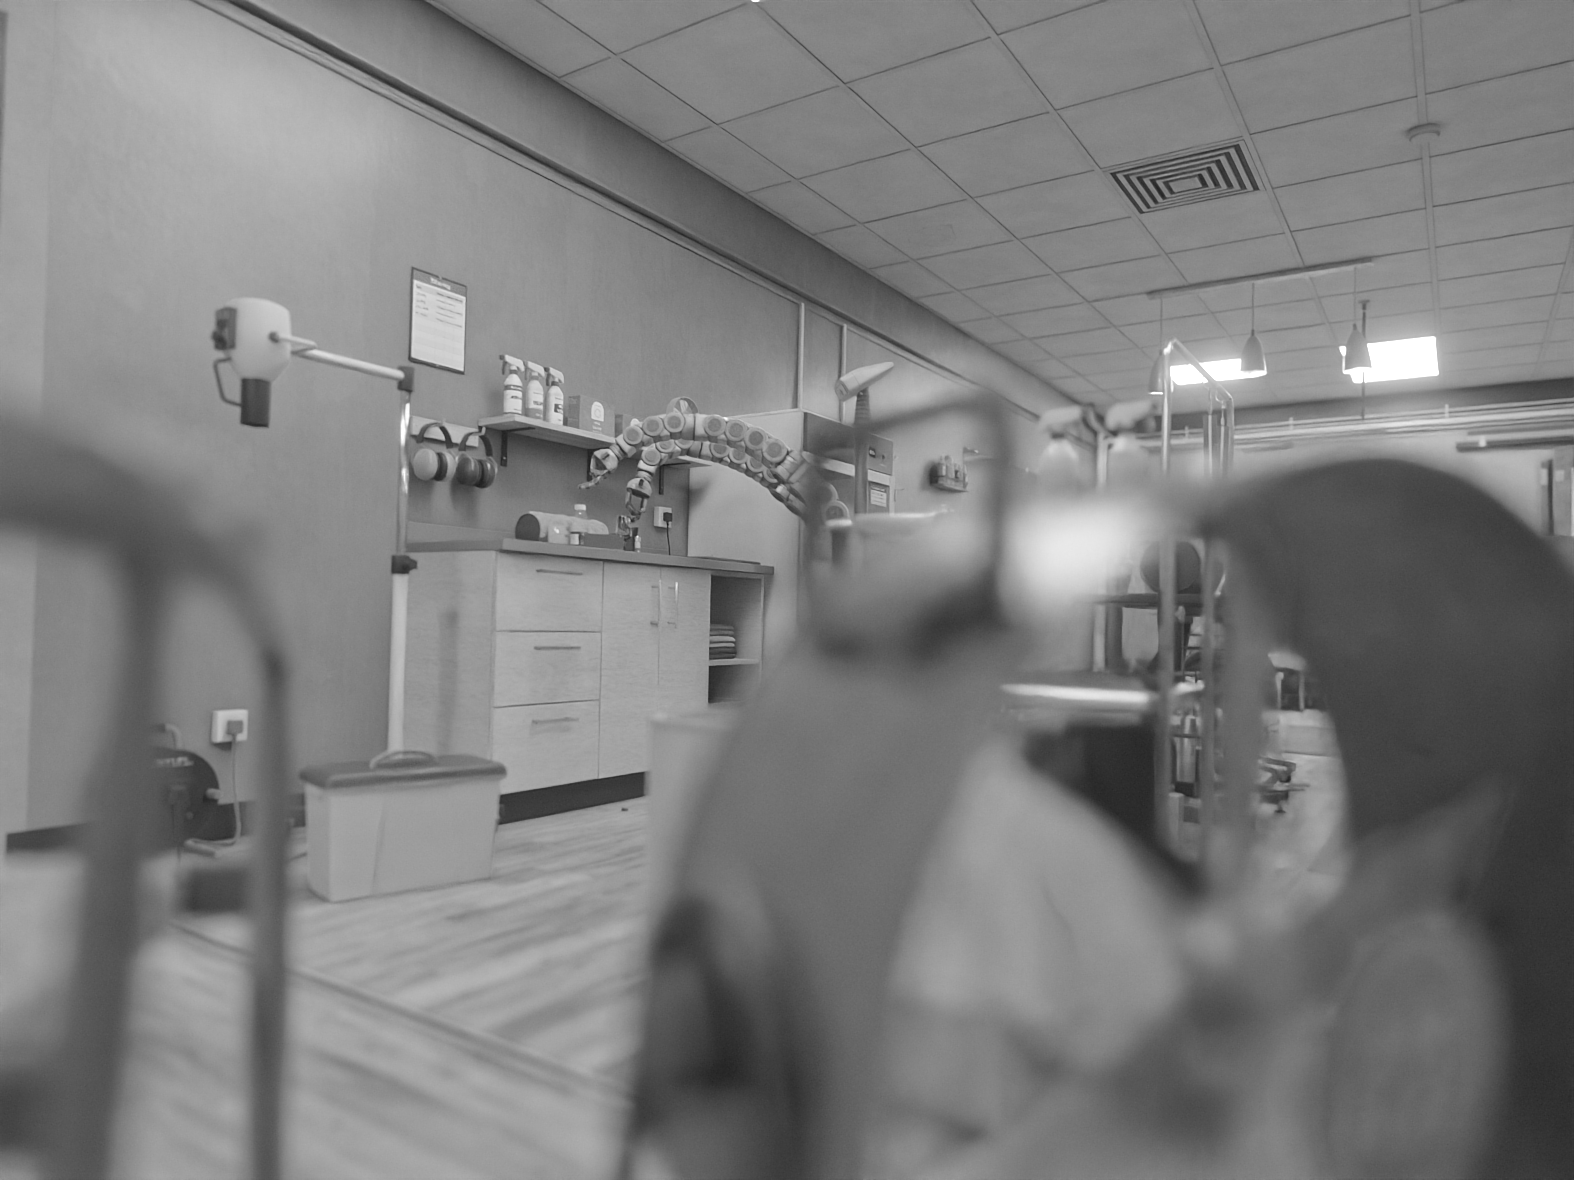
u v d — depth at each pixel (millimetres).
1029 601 452
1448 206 4849
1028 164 4519
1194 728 445
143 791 477
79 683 2566
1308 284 5974
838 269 5666
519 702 3150
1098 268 5802
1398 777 818
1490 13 3351
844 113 4103
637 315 4289
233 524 551
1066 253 5581
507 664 3109
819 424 560
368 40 3228
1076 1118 576
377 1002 1684
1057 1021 522
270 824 820
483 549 3103
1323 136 4204
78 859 465
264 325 2522
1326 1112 484
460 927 2107
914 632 453
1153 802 680
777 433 4316
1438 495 600
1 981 543
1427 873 709
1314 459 569
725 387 4805
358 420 3209
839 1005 408
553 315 3893
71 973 456
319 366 3098
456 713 3159
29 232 2469
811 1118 412
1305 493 650
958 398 452
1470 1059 543
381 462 3278
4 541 433
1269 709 677
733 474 4440
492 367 3651
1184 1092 590
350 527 3189
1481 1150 739
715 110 4103
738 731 573
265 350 2524
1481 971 548
